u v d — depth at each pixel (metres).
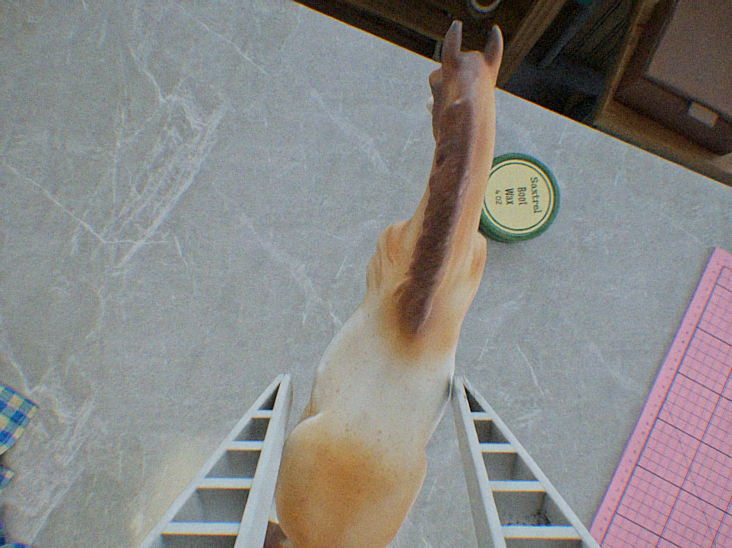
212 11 0.498
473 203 0.151
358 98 0.501
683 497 0.483
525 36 0.807
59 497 0.445
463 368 0.483
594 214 0.508
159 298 0.468
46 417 0.450
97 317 0.462
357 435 0.160
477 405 0.166
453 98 0.146
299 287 0.478
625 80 0.642
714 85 0.591
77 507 0.445
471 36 0.912
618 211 0.510
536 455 0.480
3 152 0.470
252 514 0.125
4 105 0.474
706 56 0.594
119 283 0.466
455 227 0.149
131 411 0.456
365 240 0.488
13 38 0.481
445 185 0.145
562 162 0.511
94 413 0.454
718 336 0.502
